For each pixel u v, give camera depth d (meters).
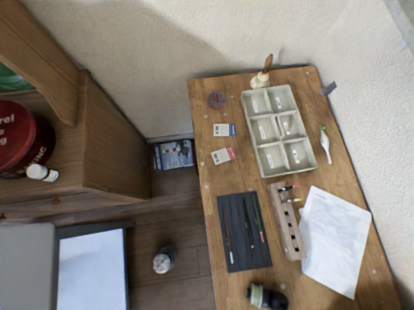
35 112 0.698
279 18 0.689
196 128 0.772
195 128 0.772
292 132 0.765
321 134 0.750
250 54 0.832
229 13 0.645
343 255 0.641
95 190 0.743
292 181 0.713
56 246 0.669
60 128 0.680
